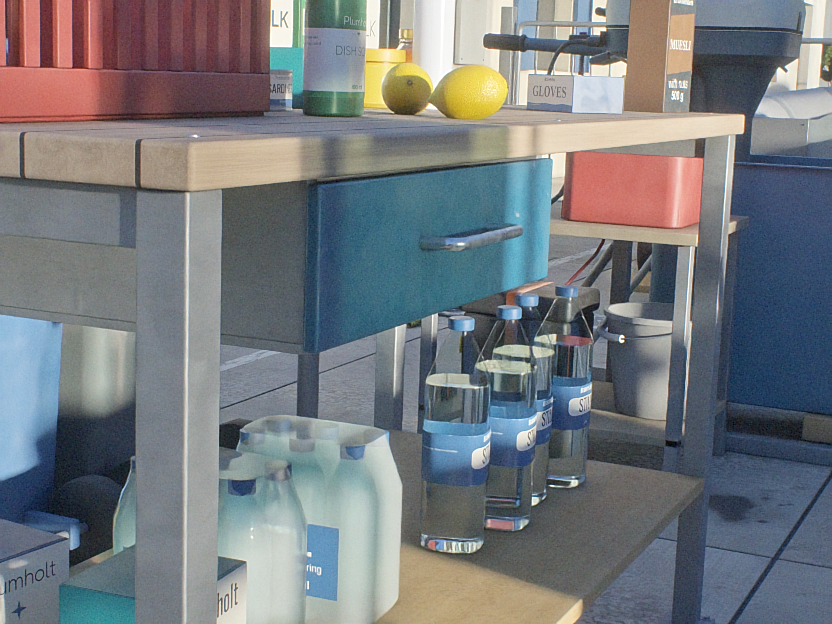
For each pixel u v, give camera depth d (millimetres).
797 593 2482
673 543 2728
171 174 845
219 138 895
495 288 1305
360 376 4125
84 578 1162
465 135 1204
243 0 1280
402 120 1360
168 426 884
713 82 3573
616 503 2093
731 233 3294
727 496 3052
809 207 3355
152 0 1148
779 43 3435
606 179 2997
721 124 2055
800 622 2348
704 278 2205
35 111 1025
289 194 996
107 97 1103
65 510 2455
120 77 1117
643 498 2123
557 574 1785
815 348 3395
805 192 3354
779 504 3007
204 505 907
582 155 3013
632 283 4104
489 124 1333
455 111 1458
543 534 1939
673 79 2129
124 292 1070
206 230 876
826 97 7263
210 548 919
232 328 1032
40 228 913
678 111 2159
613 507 2073
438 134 1154
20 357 2362
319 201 985
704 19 3474
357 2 1390
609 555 1863
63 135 878
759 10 3413
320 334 1005
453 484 1826
